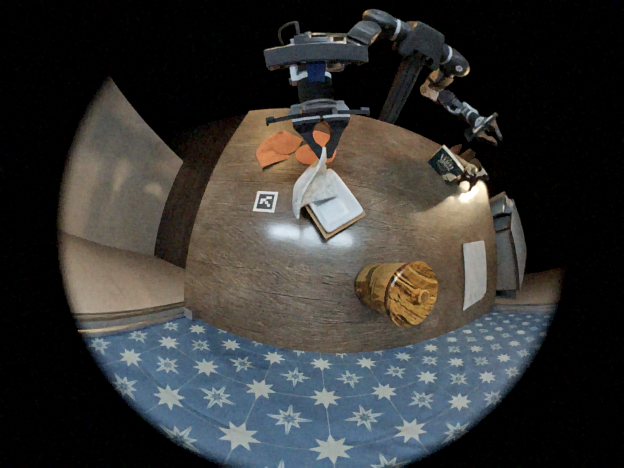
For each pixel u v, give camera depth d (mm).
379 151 372
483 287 255
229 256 289
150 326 111
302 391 118
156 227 1067
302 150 361
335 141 211
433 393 59
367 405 82
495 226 387
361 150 369
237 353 179
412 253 297
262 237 302
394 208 325
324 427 50
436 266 287
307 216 315
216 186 334
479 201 351
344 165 352
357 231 308
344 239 304
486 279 266
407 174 354
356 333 251
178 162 1255
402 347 232
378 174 349
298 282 280
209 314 251
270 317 259
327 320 260
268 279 280
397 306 139
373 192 334
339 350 240
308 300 271
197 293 262
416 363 154
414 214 322
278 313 262
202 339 175
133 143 481
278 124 396
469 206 340
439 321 246
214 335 208
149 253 949
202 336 185
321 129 389
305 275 284
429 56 117
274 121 186
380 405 76
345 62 96
